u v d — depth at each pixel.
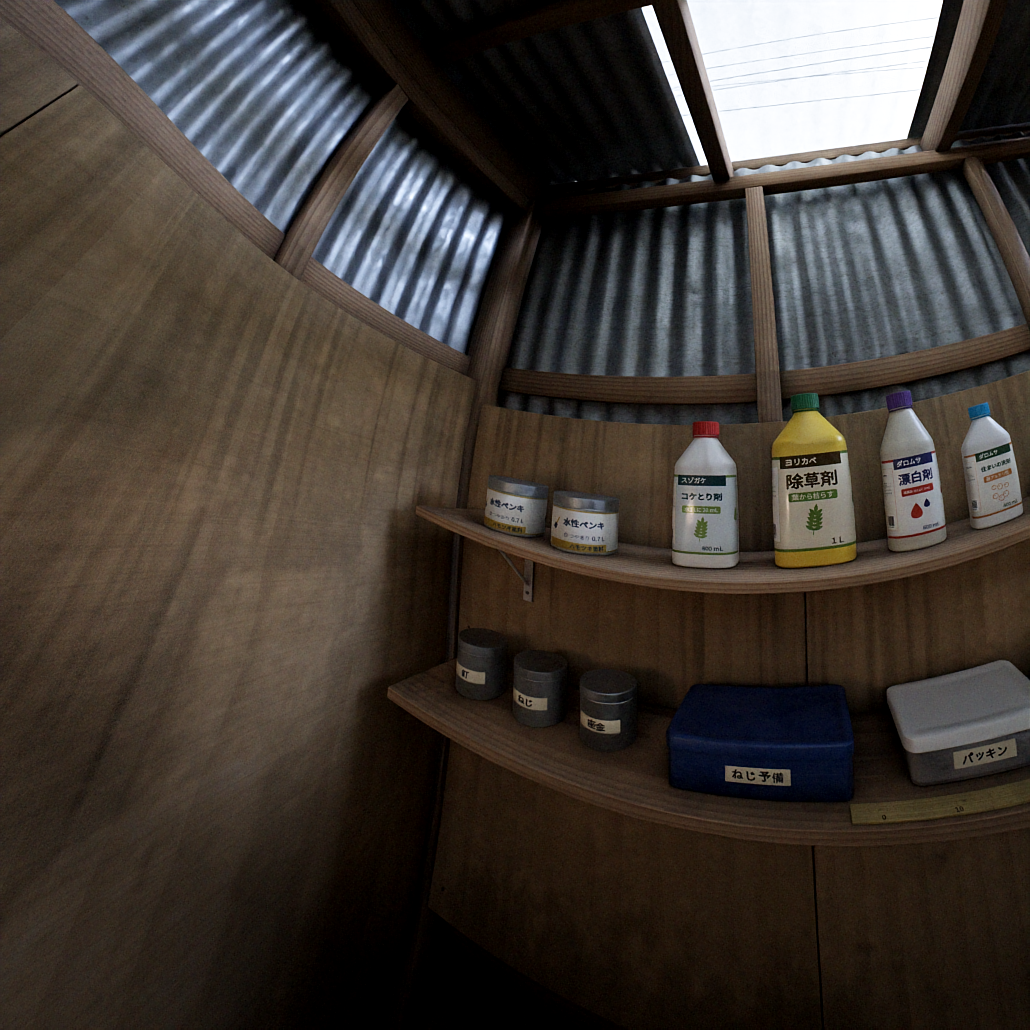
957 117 0.853
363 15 0.539
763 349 0.719
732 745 0.135
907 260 0.853
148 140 0.159
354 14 0.513
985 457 0.391
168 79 0.189
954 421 0.531
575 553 0.371
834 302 0.837
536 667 0.228
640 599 0.398
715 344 0.809
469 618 0.333
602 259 1.024
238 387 0.208
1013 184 0.930
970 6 0.661
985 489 0.358
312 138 0.480
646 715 0.211
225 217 0.273
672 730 0.155
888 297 0.806
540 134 1.068
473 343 0.800
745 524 0.487
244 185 0.327
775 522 0.402
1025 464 0.431
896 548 0.339
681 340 0.830
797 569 0.338
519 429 0.647
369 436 0.394
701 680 0.275
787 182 0.996
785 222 1.008
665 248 1.012
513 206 1.041
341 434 0.343
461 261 0.850
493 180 0.937
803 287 0.874
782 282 0.883
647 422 0.710
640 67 0.897
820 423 0.493
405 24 0.656
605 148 1.132
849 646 0.292
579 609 0.379
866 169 0.974
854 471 0.519
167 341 0.136
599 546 0.391
